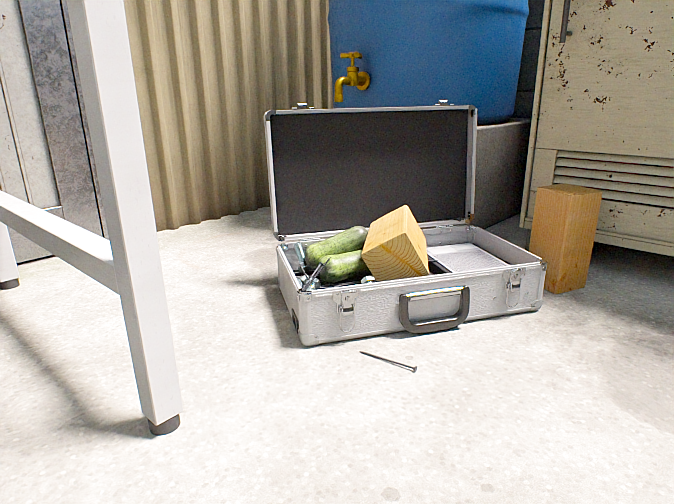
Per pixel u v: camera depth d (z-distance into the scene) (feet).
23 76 3.499
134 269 1.616
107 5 1.375
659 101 2.927
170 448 1.797
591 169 3.579
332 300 2.430
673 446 1.761
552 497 1.554
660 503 1.520
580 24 3.119
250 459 1.739
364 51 4.032
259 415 1.976
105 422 1.943
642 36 2.902
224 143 4.911
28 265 3.743
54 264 3.756
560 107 3.338
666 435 1.818
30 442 1.832
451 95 3.939
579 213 2.924
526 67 5.055
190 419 1.956
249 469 1.693
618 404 2.004
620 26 2.968
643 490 1.571
